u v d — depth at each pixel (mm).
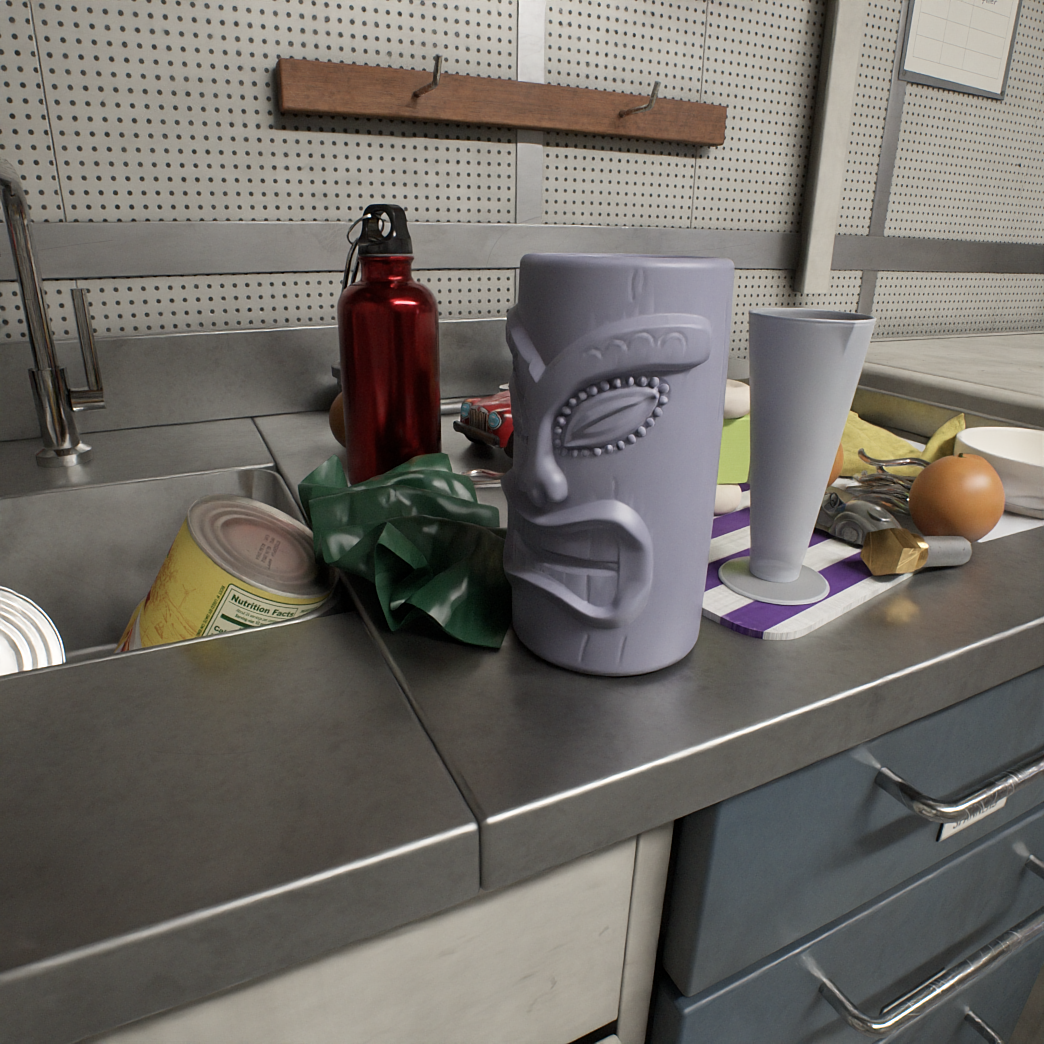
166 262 611
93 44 542
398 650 297
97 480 497
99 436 608
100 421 618
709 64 774
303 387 686
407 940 267
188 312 635
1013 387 653
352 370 450
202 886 185
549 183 741
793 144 855
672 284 227
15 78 528
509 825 213
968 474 380
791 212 887
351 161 652
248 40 586
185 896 182
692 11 745
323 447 579
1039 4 957
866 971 417
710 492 267
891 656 294
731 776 254
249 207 629
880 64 873
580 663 277
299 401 688
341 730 247
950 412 608
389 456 463
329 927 196
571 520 253
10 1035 164
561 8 687
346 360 451
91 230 579
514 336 255
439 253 712
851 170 907
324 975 255
